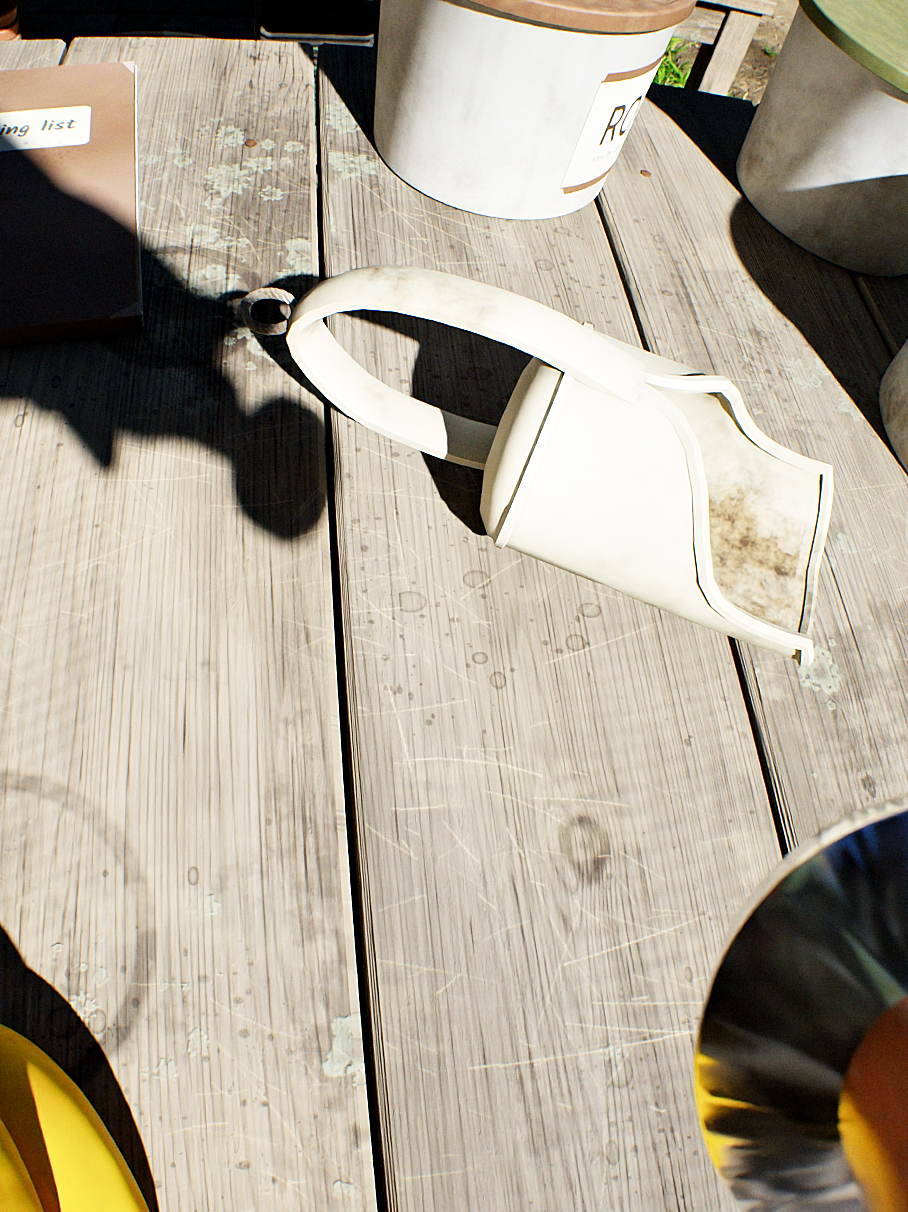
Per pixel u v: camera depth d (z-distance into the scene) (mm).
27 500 300
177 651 283
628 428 260
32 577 286
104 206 361
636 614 320
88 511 302
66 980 229
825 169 411
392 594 307
